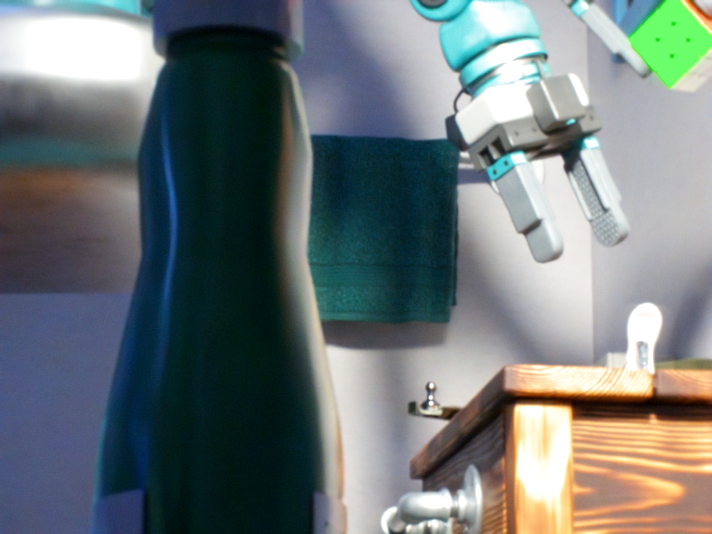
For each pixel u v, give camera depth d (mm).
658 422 1321
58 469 2364
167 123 384
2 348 2392
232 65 387
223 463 340
